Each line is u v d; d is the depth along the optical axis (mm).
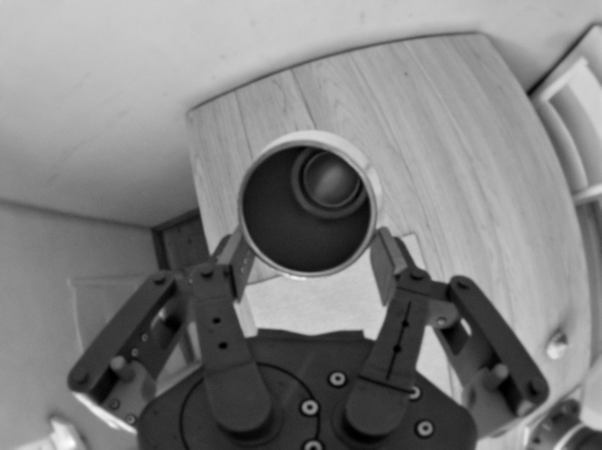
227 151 499
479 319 66
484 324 64
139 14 258
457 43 440
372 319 415
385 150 446
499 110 410
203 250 1285
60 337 559
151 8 258
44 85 266
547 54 503
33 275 530
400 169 438
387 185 439
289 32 413
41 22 158
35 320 484
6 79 189
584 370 292
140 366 61
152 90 438
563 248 354
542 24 360
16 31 135
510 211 390
